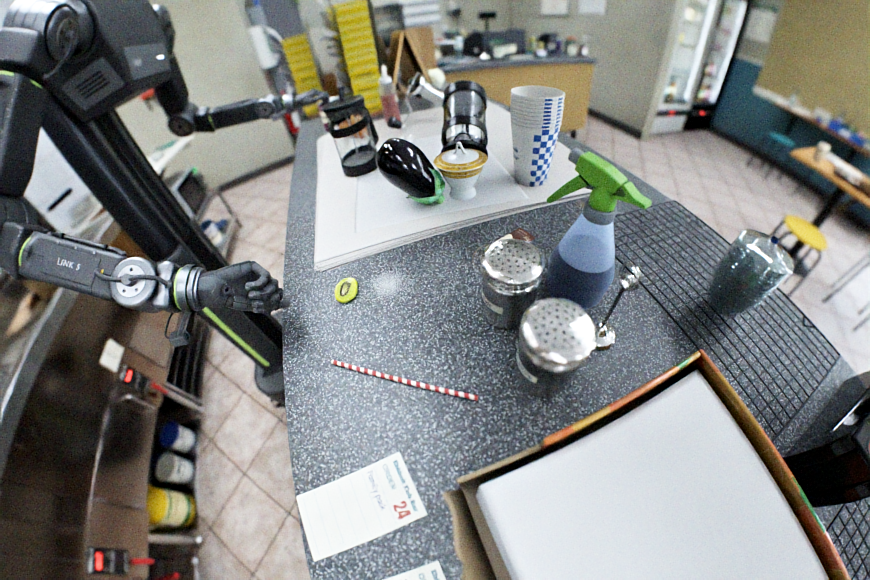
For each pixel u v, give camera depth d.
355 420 0.323
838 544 0.138
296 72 1.021
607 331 0.343
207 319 0.792
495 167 0.638
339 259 0.494
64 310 0.613
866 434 0.129
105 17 0.225
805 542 0.133
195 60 1.906
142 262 0.271
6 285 0.584
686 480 0.200
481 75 1.805
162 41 0.392
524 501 0.217
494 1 3.319
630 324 0.360
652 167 2.299
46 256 0.211
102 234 0.836
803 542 0.134
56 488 0.417
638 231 0.450
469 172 0.495
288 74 1.262
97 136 0.376
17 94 0.144
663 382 0.266
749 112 2.359
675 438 0.225
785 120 1.993
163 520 0.791
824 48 1.222
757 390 0.260
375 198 0.604
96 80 0.278
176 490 1.007
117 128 0.435
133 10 0.287
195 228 0.726
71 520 0.418
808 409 0.238
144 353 0.963
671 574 0.158
